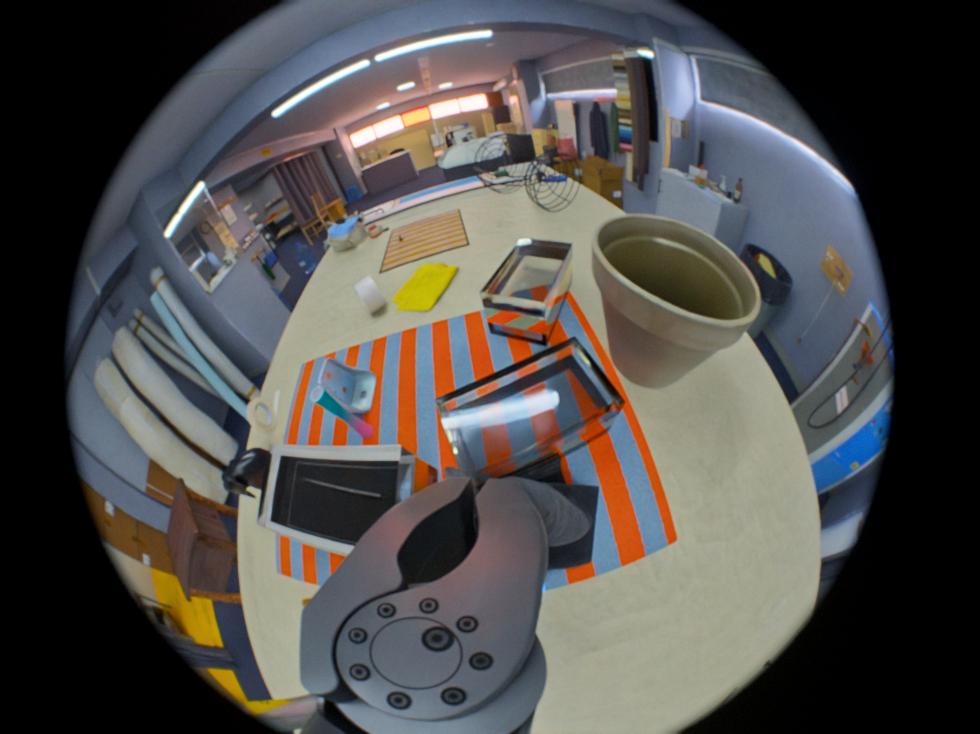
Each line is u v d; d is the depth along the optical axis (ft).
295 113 5.110
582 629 0.644
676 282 1.136
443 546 0.327
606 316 1.083
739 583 0.449
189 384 4.636
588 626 0.646
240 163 5.096
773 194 1.836
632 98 3.238
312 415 1.594
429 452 1.287
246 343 5.604
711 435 0.967
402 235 2.972
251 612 0.707
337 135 13.623
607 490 0.990
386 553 0.225
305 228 12.204
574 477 1.064
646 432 1.096
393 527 0.270
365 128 15.366
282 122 5.176
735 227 3.325
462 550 0.367
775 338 3.272
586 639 0.605
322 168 14.975
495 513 0.303
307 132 9.609
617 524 0.890
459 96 14.324
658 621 0.543
